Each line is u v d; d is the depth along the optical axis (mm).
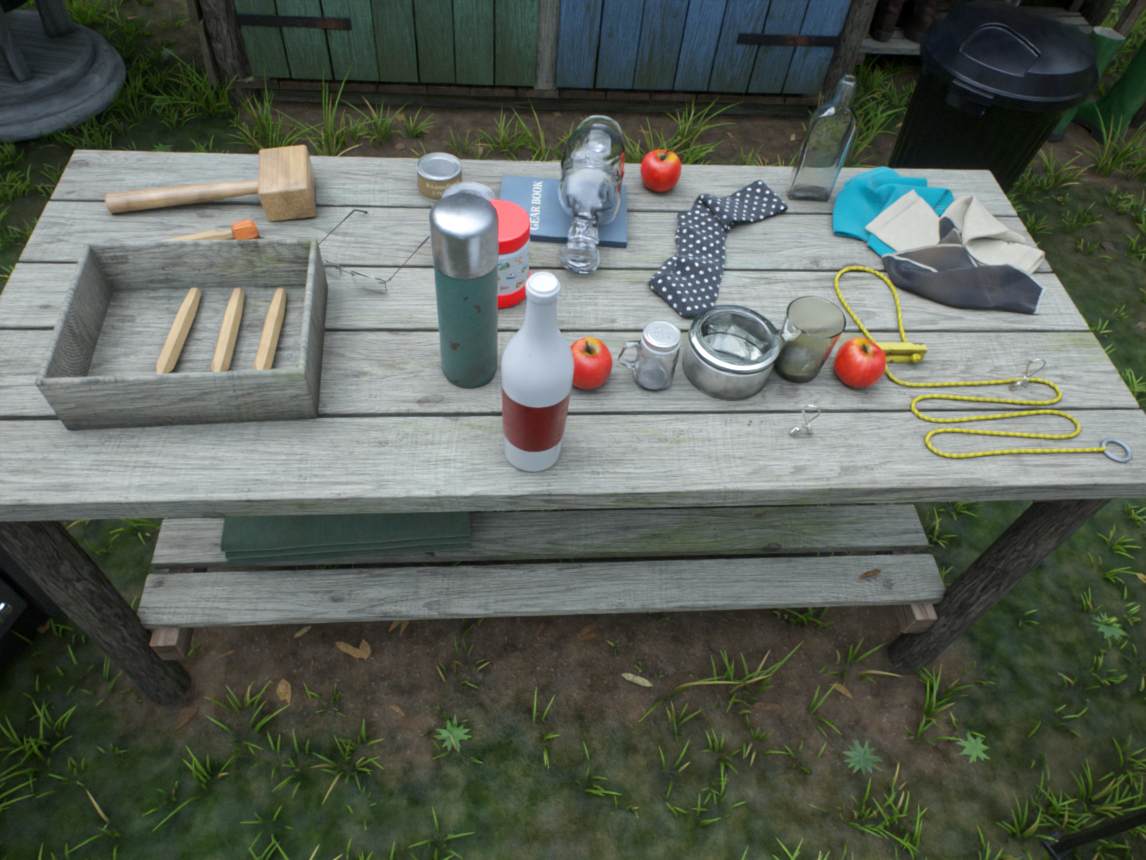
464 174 1363
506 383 887
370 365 1091
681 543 1511
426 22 2507
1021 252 1314
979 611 1423
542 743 1526
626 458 1027
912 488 1034
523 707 1565
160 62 2845
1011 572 1314
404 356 1105
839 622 1721
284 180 1225
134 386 944
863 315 1220
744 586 1466
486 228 882
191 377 944
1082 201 2725
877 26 2978
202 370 1054
